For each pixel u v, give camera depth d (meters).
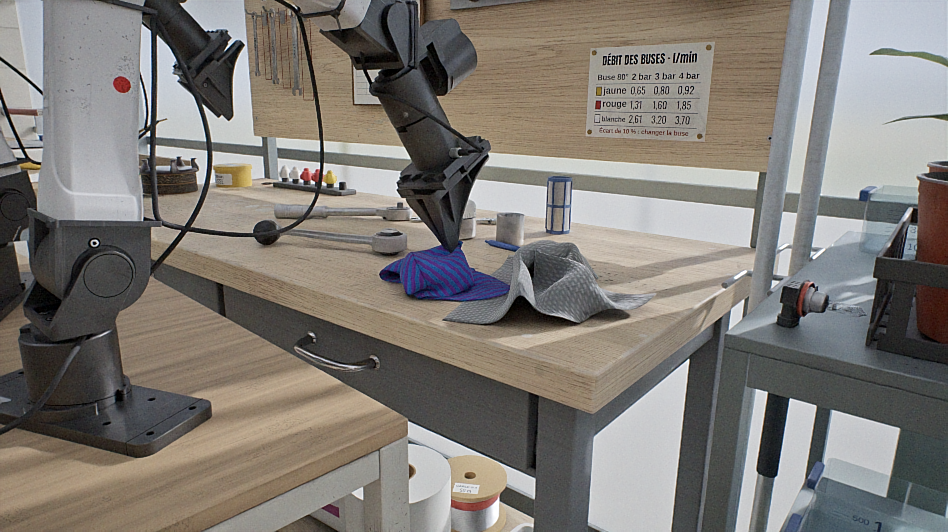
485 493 1.226
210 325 0.669
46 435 0.445
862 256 0.748
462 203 0.720
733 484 0.513
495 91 1.200
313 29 1.504
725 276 0.804
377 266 0.832
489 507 1.251
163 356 0.586
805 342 0.470
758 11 0.886
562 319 0.634
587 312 0.633
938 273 0.423
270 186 1.616
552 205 1.046
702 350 0.962
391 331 0.658
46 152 0.433
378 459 0.464
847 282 0.635
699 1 0.934
